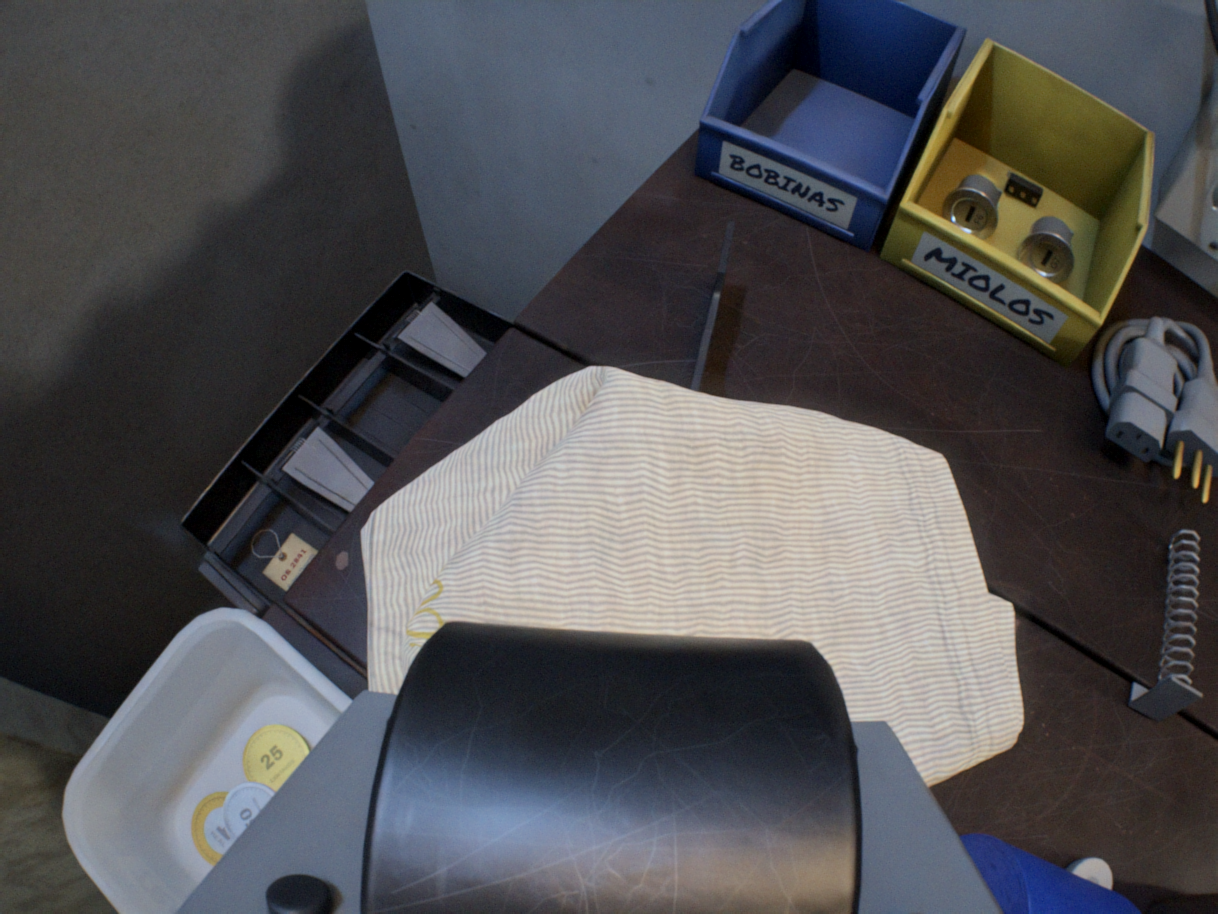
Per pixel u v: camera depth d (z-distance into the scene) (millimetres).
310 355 751
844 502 240
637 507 217
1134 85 264
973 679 213
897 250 299
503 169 639
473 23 506
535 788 53
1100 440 264
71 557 564
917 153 323
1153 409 237
